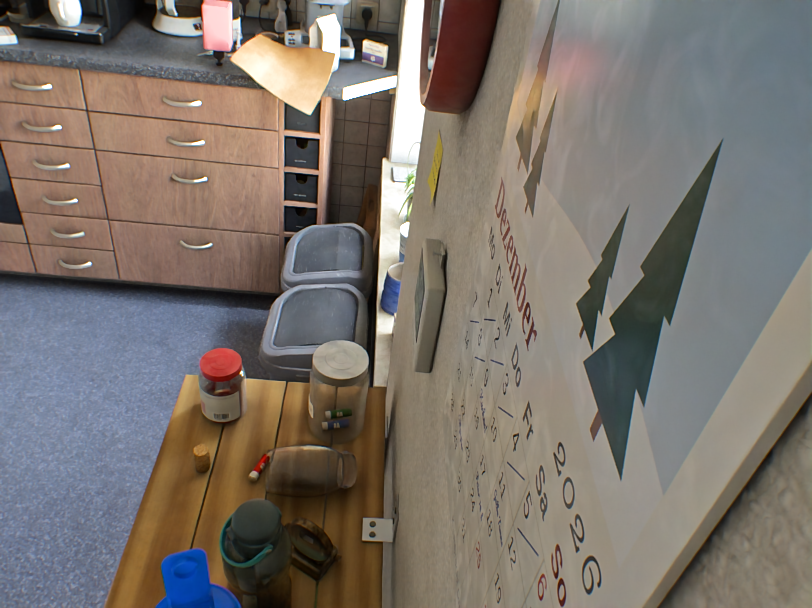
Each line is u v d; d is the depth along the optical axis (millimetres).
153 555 947
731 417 147
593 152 250
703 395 159
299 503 1043
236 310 2588
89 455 1988
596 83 253
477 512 401
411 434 888
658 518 176
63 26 2027
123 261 2432
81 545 1766
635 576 186
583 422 237
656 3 204
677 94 185
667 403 176
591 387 232
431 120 974
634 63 217
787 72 137
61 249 2392
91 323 2429
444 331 657
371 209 2670
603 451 216
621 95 226
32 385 2169
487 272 431
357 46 2321
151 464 1991
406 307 1145
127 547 951
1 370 2202
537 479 286
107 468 1961
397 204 2138
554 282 285
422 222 982
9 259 2414
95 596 1667
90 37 2015
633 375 199
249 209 2309
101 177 2217
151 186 2243
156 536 970
